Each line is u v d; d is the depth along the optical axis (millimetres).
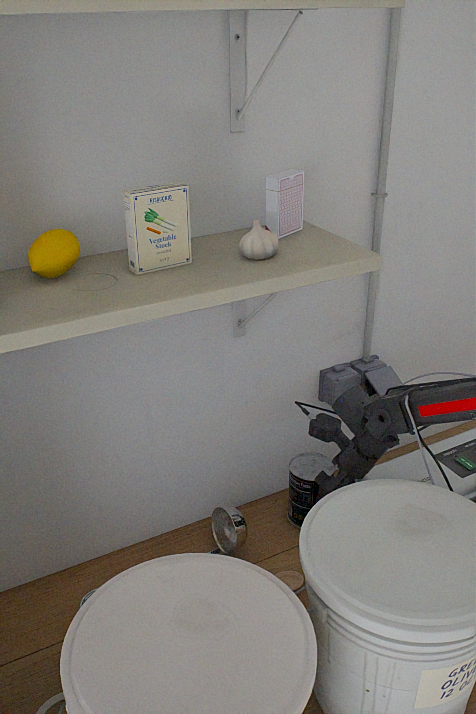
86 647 742
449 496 961
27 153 903
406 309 1375
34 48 855
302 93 1063
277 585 822
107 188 976
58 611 1130
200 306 872
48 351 1036
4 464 1079
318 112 1091
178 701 684
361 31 1068
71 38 871
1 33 830
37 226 950
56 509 1163
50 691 999
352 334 1330
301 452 1399
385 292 1327
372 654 814
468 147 1276
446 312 1437
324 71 1065
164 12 913
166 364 1149
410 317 1390
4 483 1093
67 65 882
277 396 1302
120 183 982
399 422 1071
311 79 1060
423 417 1034
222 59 979
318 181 1145
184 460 1256
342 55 1069
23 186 918
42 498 1140
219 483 1323
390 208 1246
